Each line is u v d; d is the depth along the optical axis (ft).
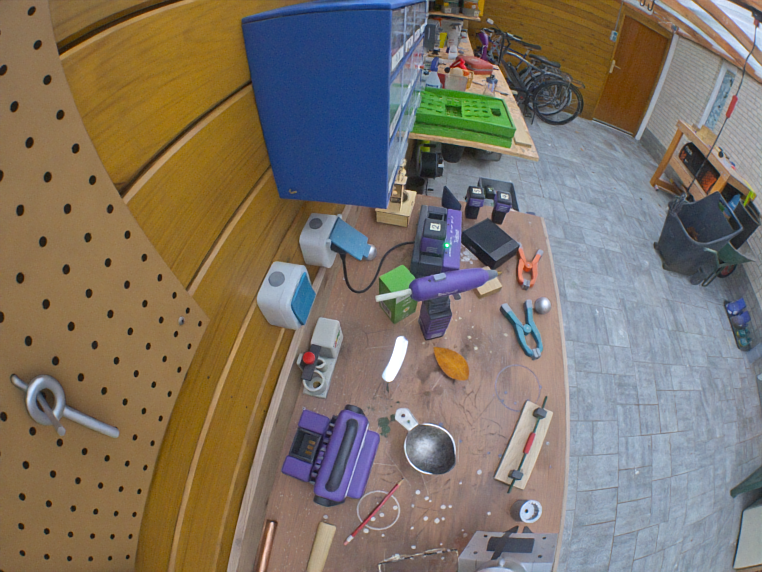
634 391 4.706
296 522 1.461
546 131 10.941
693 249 5.453
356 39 0.784
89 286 0.435
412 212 3.033
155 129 0.591
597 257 6.773
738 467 2.989
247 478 1.388
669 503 3.165
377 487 1.628
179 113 0.658
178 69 0.581
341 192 1.348
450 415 1.908
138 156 0.563
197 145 0.784
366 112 1.011
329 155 1.193
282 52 0.836
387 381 1.661
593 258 6.745
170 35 0.489
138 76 0.460
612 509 3.416
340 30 0.761
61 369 0.353
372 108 0.994
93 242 0.432
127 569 0.365
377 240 2.798
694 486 3.194
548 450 1.731
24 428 0.223
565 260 6.661
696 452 3.646
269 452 1.528
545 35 9.958
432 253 2.380
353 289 2.351
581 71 10.802
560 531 1.377
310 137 1.131
